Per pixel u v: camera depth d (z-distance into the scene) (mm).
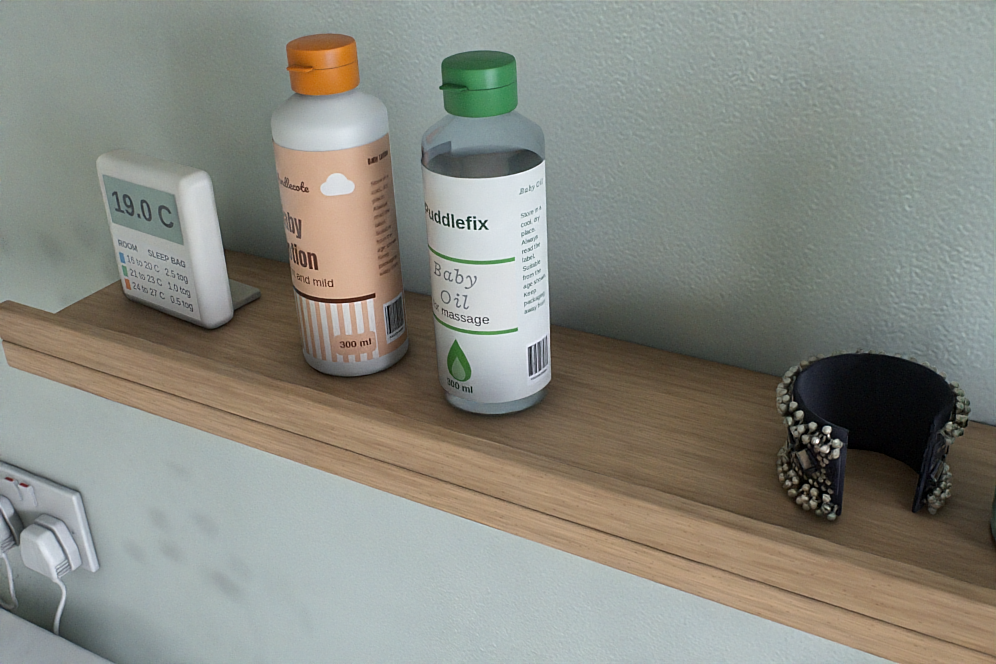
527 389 569
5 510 1063
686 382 597
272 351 647
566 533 502
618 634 743
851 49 512
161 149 773
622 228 612
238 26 692
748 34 533
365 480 557
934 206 522
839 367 521
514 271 537
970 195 512
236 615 969
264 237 757
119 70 762
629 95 577
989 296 526
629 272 622
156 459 932
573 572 740
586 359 623
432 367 623
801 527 488
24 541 1026
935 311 543
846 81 519
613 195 607
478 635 816
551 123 608
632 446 548
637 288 624
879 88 513
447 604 820
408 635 858
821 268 563
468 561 788
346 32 652
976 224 516
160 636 1050
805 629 456
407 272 705
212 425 602
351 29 649
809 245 561
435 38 623
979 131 498
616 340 641
